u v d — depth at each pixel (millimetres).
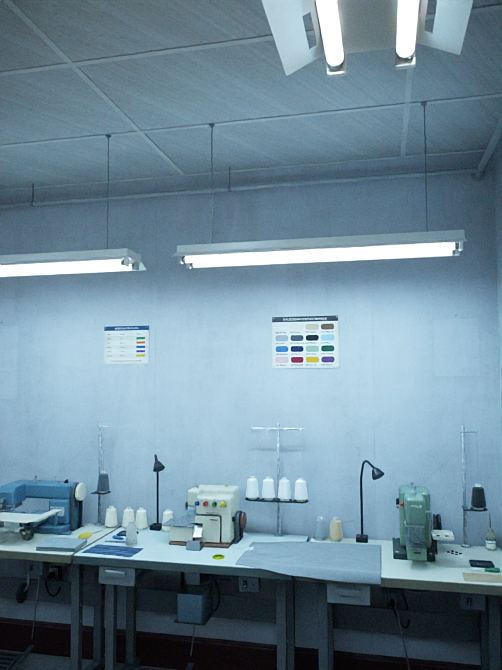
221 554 2682
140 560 2635
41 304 3470
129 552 2743
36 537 3006
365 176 3002
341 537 2908
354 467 3010
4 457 3463
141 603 3116
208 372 3215
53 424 3405
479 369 2904
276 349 3134
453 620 2769
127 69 2160
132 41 1979
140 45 2003
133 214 3372
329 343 3073
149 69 2161
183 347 3256
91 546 2845
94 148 2914
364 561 2586
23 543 2900
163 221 3328
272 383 3132
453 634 2765
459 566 2528
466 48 2030
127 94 2353
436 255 2434
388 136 2782
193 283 3266
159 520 3226
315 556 2661
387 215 3050
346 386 3044
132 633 3081
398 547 2709
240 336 3187
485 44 2006
